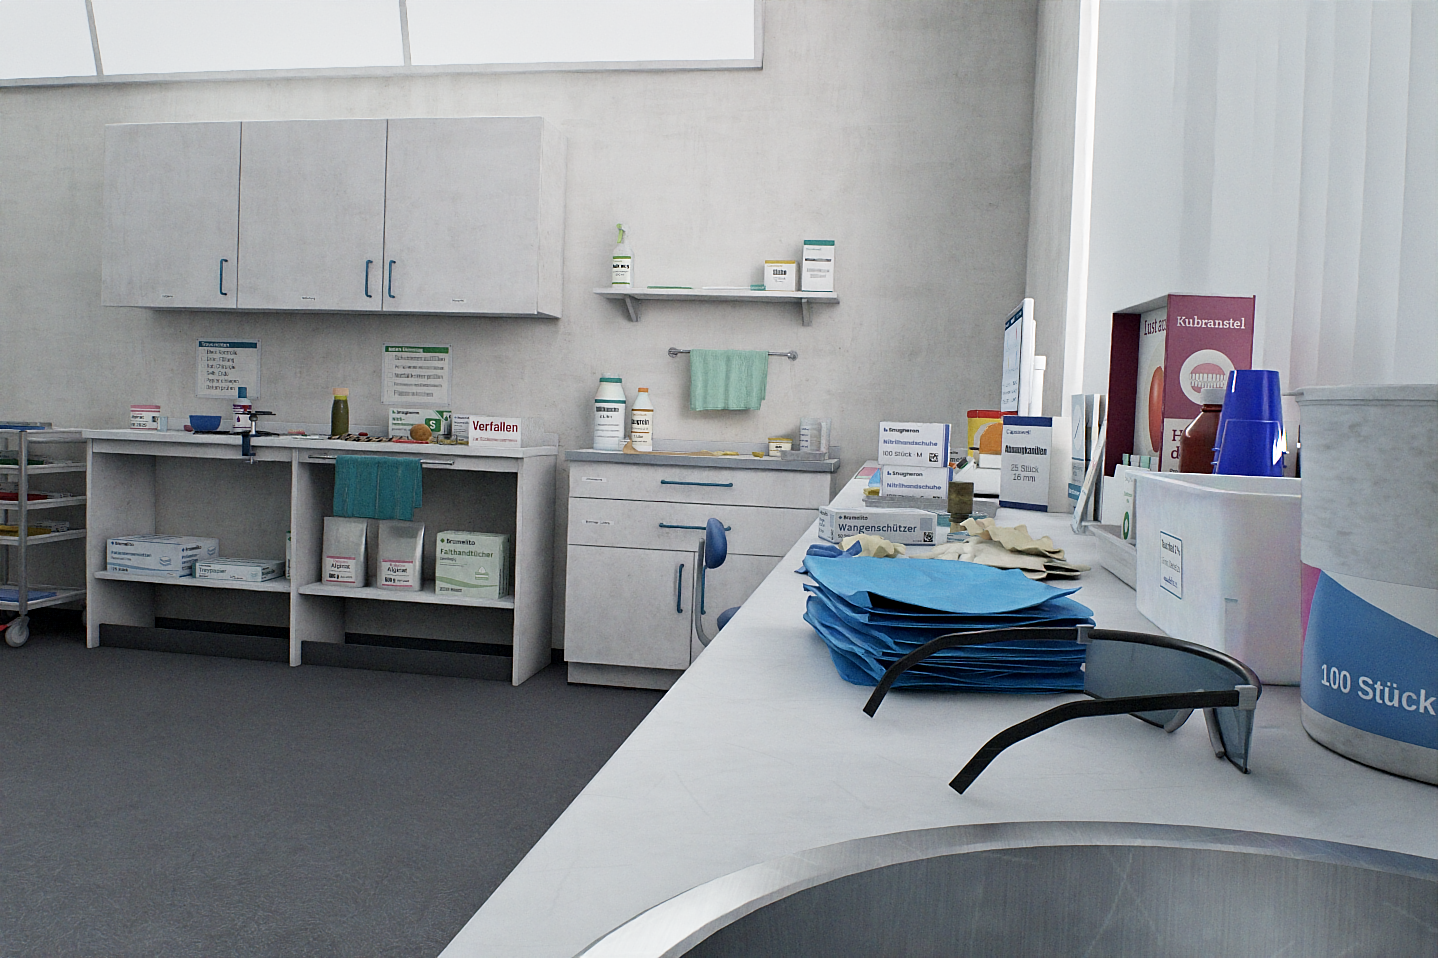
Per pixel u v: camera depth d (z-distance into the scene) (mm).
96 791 2790
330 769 3055
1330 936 387
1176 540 793
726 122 4236
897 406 4188
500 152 4054
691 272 4288
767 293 4045
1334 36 1322
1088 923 400
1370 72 1158
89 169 4682
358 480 4057
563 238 4344
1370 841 418
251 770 3014
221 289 4221
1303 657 565
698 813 429
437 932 2132
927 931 384
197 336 4637
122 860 2383
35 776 2873
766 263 4106
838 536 1359
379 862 2448
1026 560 1107
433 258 4116
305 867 2401
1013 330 2916
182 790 2832
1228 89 1742
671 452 4180
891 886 379
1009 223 4089
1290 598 669
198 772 2975
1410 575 488
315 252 4190
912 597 661
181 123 4254
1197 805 456
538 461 4185
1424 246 1048
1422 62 1047
